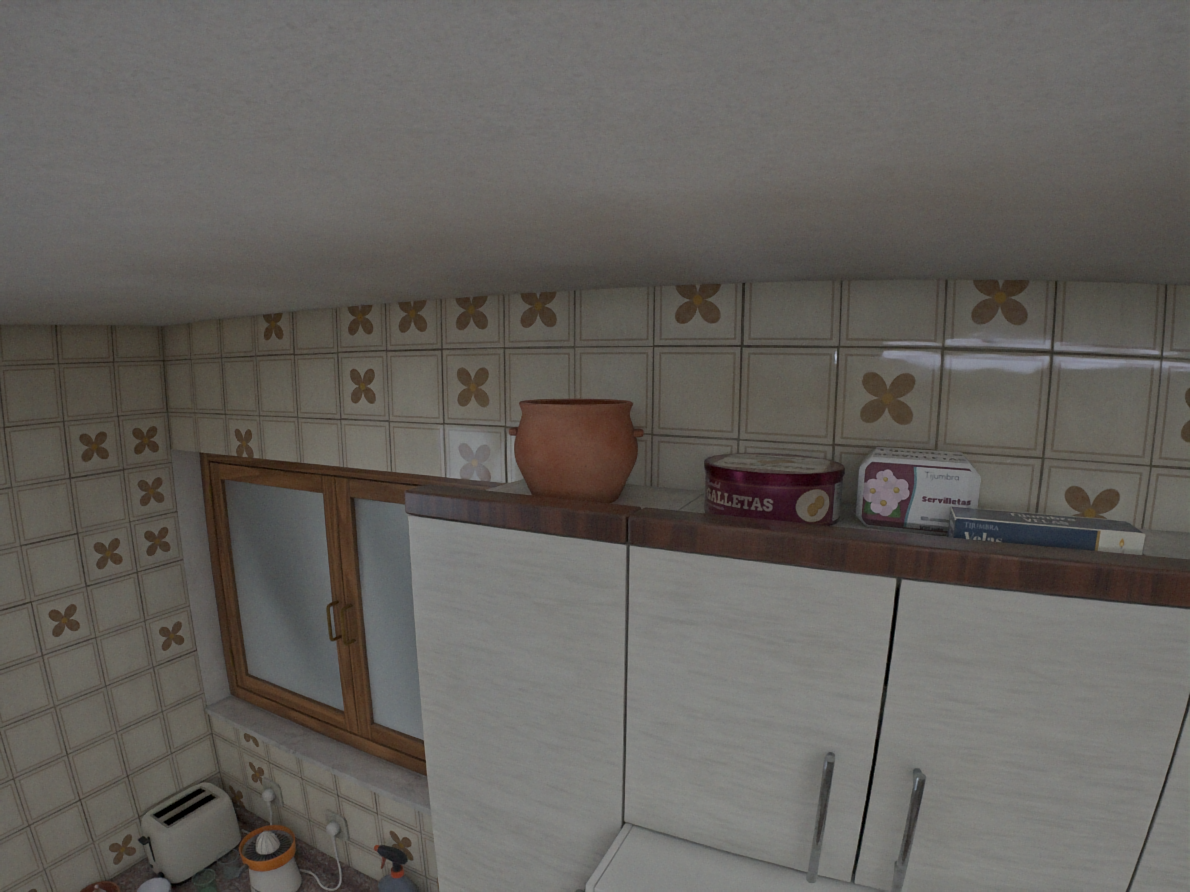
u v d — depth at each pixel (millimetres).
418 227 584
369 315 1316
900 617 621
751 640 695
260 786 1817
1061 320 792
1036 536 642
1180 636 505
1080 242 546
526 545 805
